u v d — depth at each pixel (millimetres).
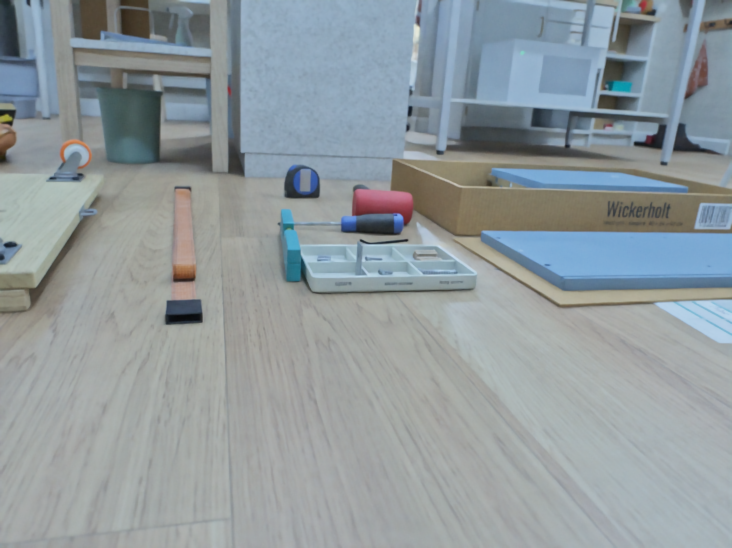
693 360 515
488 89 2735
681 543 291
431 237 912
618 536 293
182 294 587
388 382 438
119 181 1226
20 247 574
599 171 1410
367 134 1444
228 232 856
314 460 339
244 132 1368
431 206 1040
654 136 4111
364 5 1344
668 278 706
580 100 2634
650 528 300
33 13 2671
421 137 3344
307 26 1328
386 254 769
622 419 407
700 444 382
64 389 396
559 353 511
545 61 2535
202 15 3320
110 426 358
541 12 3227
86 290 584
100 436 347
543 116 3502
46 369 421
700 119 4019
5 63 2917
